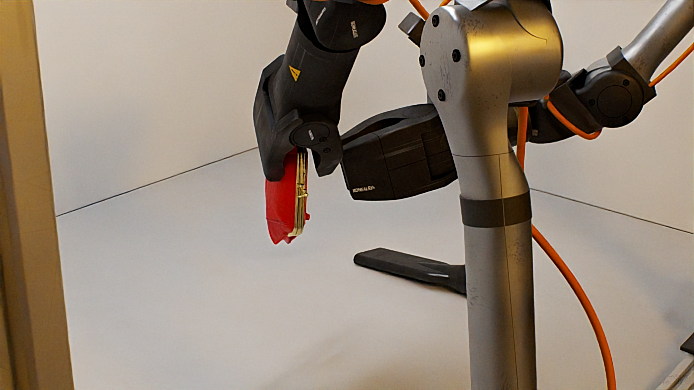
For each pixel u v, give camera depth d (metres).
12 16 0.183
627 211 1.595
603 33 1.533
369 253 1.400
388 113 1.059
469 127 0.587
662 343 1.205
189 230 1.505
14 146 0.191
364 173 1.022
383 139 1.007
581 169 1.629
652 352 1.184
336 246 1.459
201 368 1.130
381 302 1.293
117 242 1.458
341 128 1.962
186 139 1.732
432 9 1.733
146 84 1.626
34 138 0.194
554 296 1.319
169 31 1.636
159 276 1.353
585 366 1.150
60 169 1.530
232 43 1.762
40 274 0.204
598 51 1.547
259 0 1.789
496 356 0.618
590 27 1.545
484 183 0.597
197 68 1.709
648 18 1.478
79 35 1.494
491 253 0.606
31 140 0.193
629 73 1.018
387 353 1.170
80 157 1.555
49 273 0.206
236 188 1.678
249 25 1.785
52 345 0.211
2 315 0.207
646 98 1.028
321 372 1.127
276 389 1.092
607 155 1.590
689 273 1.394
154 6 1.596
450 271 1.314
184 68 1.684
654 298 1.319
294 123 0.907
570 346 1.194
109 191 1.621
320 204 1.616
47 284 0.206
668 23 1.000
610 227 1.548
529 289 0.617
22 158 0.193
